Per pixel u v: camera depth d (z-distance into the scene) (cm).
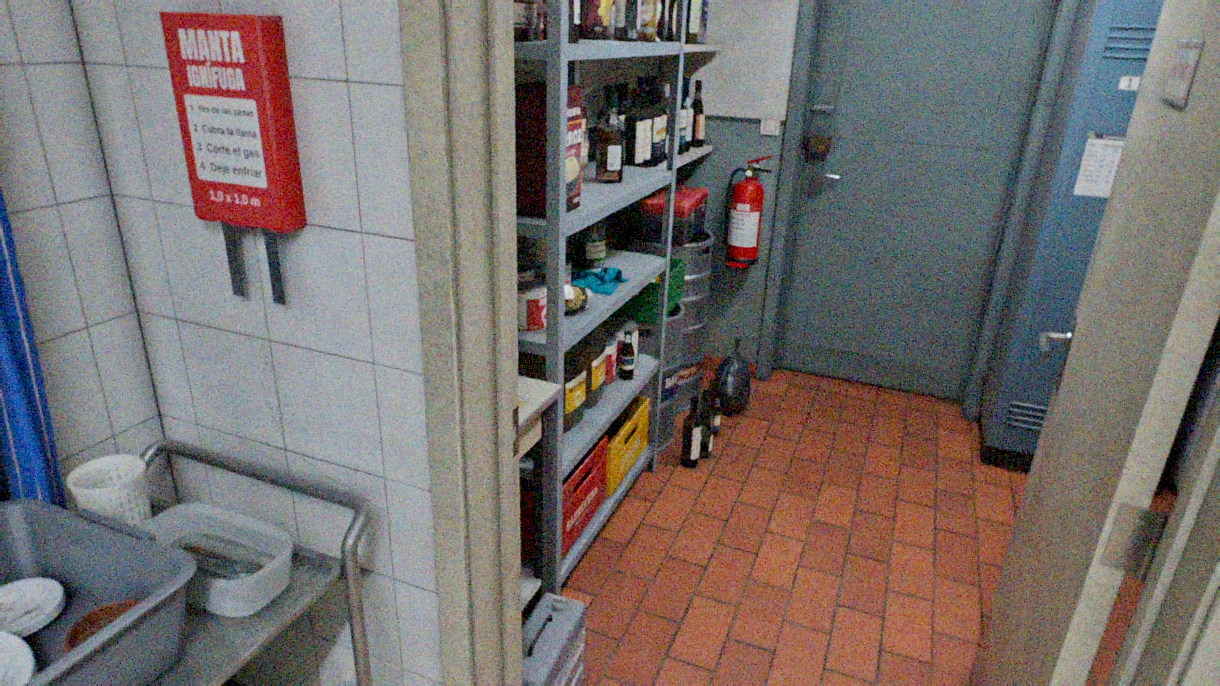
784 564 255.1
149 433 139.3
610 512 262.4
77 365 124.6
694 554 258.3
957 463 319.3
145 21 109.7
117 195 124.7
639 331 301.3
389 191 103.6
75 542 104.6
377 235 107.0
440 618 127.8
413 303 108.7
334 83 100.9
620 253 277.1
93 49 115.5
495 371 117.2
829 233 368.6
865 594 242.7
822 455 321.7
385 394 116.9
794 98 337.2
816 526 275.3
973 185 337.8
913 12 323.6
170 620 95.0
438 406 111.6
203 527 123.8
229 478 139.2
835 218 365.1
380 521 127.5
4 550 106.9
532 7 179.3
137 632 90.6
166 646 95.7
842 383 388.6
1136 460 95.5
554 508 214.1
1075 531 117.1
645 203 316.8
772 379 390.3
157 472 142.3
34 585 106.3
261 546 119.7
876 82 338.2
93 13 113.0
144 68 112.9
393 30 94.9
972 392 351.5
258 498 138.0
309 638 147.0
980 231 343.1
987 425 315.5
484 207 105.7
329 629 143.5
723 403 349.4
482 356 112.6
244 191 107.5
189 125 107.2
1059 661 108.7
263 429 130.8
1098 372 128.3
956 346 364.3
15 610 103.1
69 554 105.8
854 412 359.3
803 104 337.9
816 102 350.7
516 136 185.8
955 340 363.5
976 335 356.0
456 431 112.0
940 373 371.6
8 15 106.8
